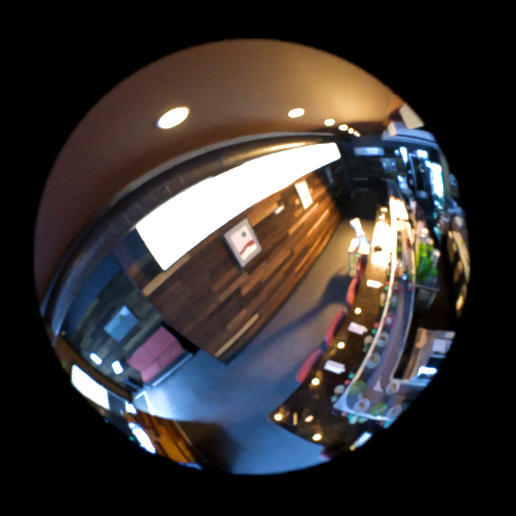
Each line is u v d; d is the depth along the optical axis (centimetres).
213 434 104.5
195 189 171.9
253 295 261.0
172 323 177.4
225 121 76.1
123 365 196.4
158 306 165.0
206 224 189.2
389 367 58.4
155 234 150.9
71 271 49.1
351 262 300.7
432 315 88.0
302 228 324.6
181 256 172.4
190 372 246.9
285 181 267.2
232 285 232.6
